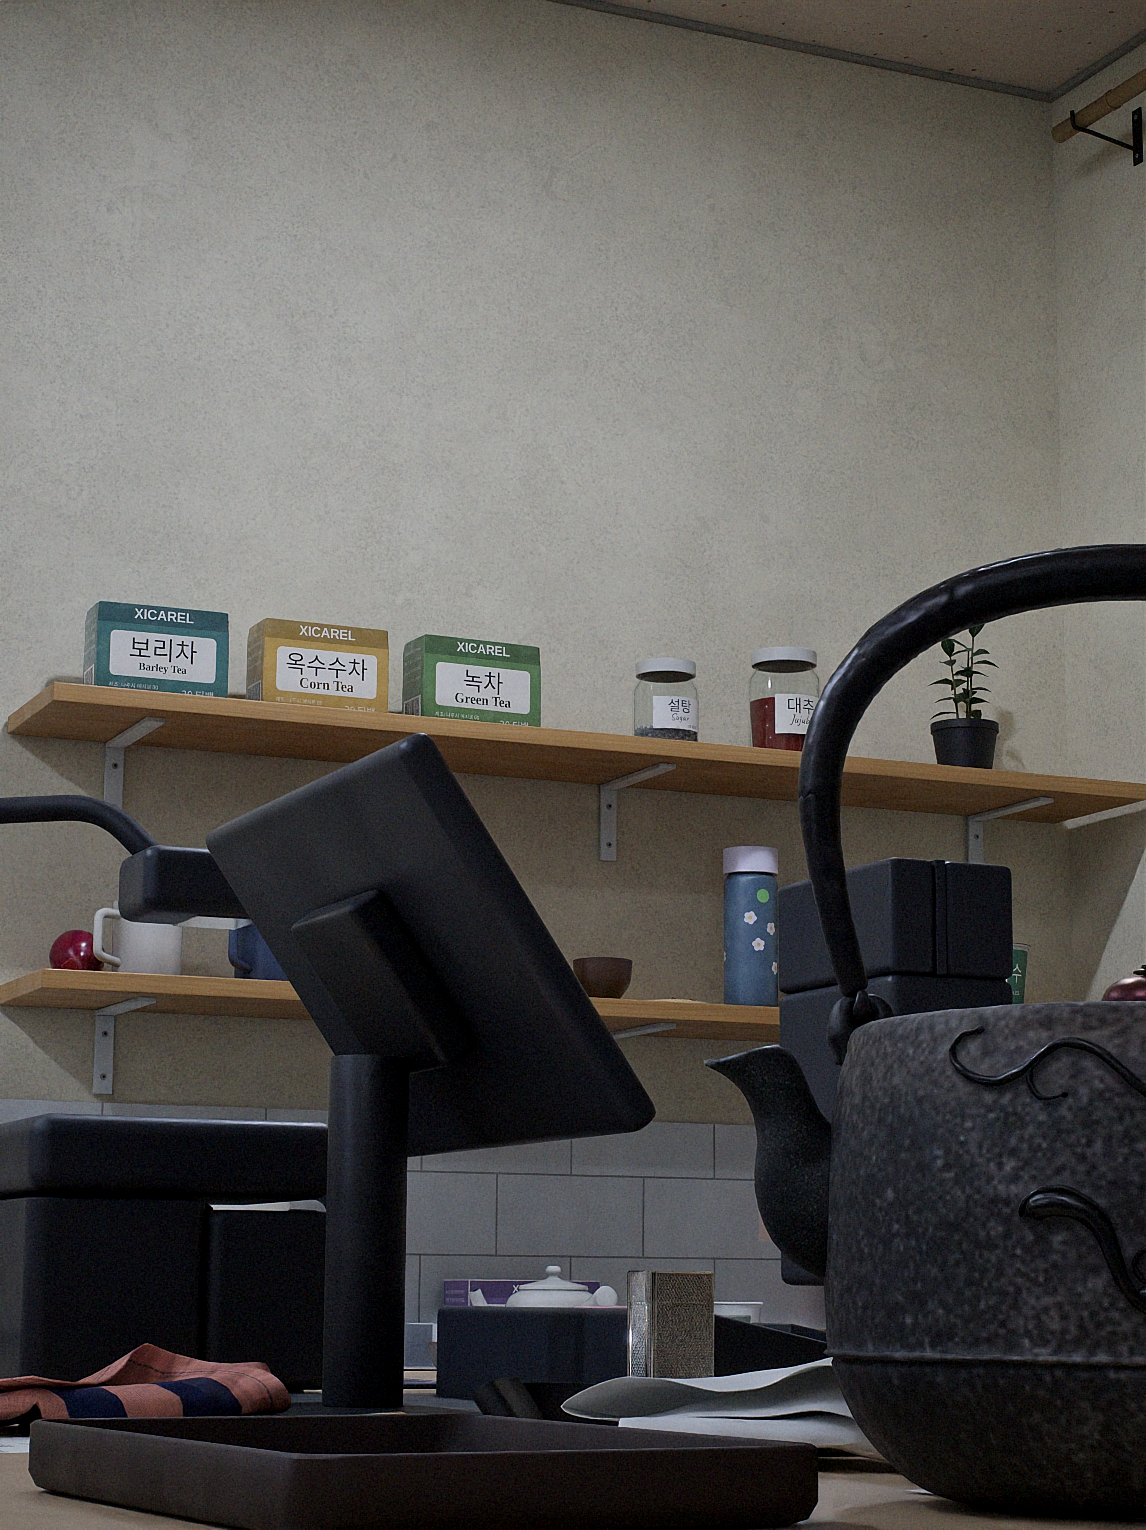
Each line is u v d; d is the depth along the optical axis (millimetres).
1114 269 4032
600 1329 1203
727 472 3892
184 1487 649
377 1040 1255
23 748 3433
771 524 3906
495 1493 611
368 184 3742
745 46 4015
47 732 3411
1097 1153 658
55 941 3344
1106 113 3921
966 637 4005
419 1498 603
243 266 3651
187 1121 1409
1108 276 4045
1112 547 760
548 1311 1255
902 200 4081
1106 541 3996
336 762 3593
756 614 3874
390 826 1169
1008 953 1009
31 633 3460
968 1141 674
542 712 3720
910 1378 680
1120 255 4022
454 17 3834
